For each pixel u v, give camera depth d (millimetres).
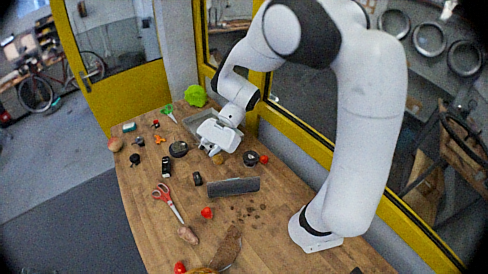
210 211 586
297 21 168
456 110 1239
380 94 172
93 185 1465
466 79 1465
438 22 1501
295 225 525
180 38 1110
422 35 1889
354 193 243
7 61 1732
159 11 946
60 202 1254
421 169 1373
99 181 1509
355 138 228
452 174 1143
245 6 3169
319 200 409
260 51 334
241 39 406
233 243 518
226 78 552
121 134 896
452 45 1400
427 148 1569
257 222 585
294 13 164
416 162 1510
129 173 711
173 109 1072
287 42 194
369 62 165
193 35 1151
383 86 166
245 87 557
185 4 962
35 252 810
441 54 1665
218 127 642
